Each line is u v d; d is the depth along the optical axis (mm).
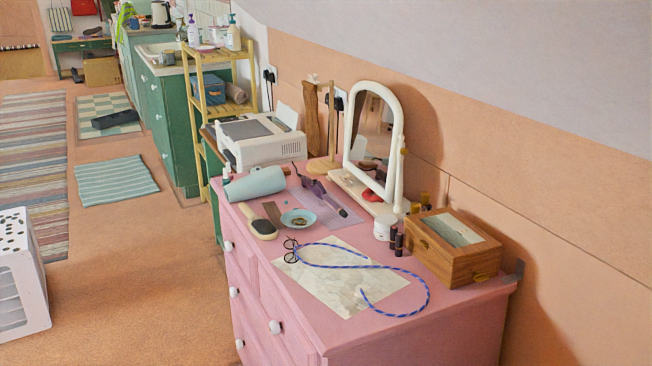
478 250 1182
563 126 1024
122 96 5916
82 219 3202
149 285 2553
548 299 1173
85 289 2534
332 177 1755
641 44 593
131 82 5028
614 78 709
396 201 1482
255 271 1492
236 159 2034
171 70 3071
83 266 2720
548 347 1203
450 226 1284
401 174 1444
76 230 3076
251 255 1486
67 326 2285
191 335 2214
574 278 1093
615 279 1001
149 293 2493
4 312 2158
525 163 1158
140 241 2943
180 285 2547
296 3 1625
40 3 6630
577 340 1118
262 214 1564
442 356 1236
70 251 2860
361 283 1232
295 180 1789
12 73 7209
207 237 2968
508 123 1182
